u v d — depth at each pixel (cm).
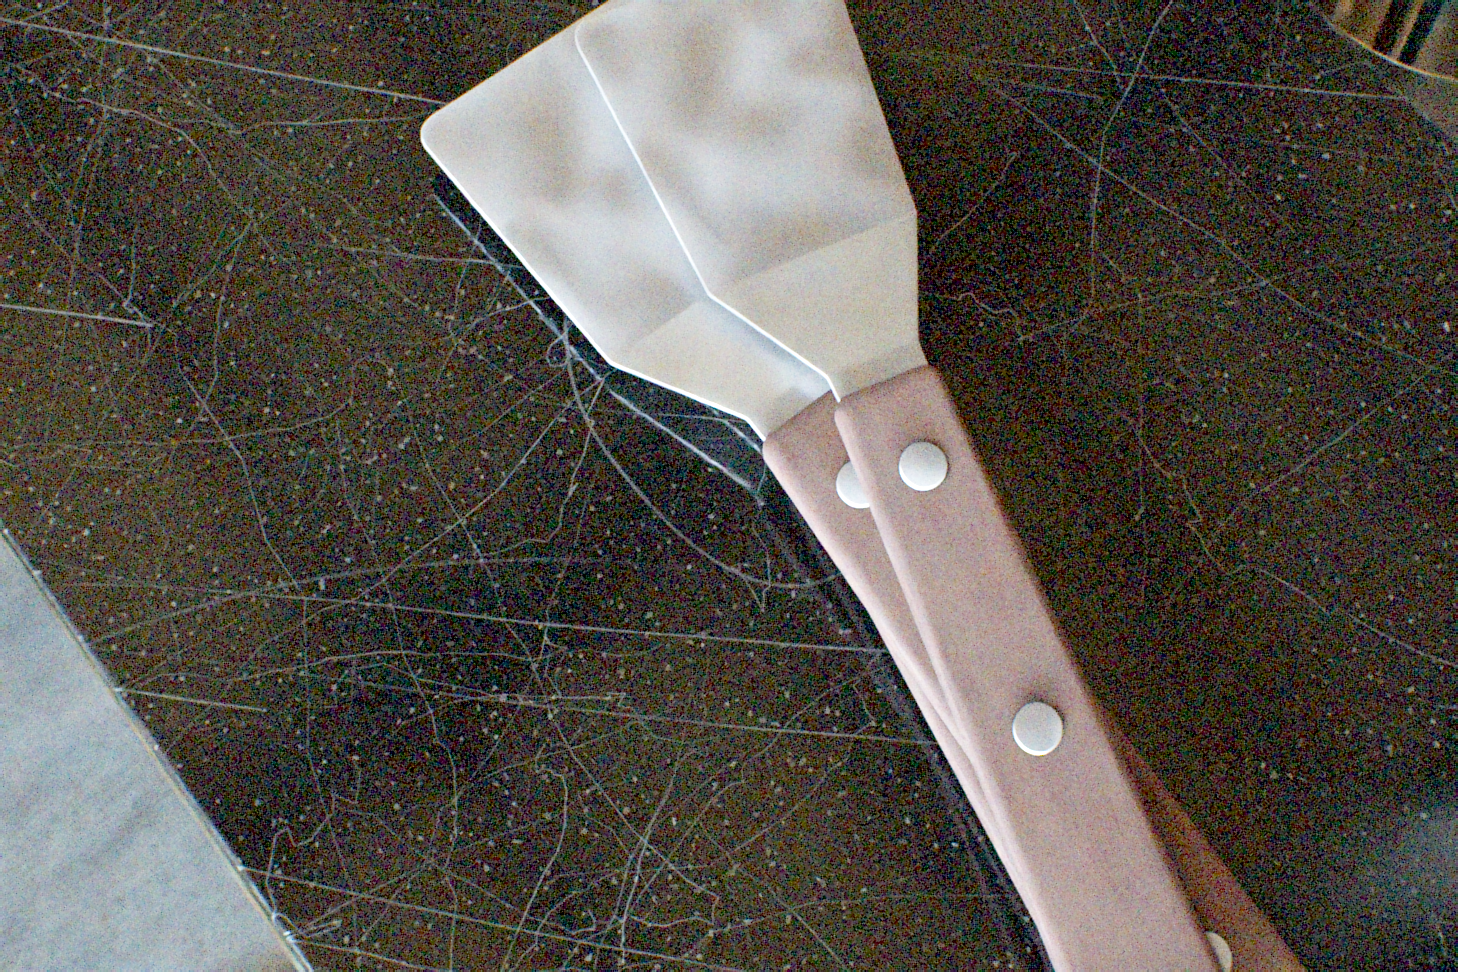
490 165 58.7
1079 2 62.2
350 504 56.6
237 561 56.0
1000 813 51.2
